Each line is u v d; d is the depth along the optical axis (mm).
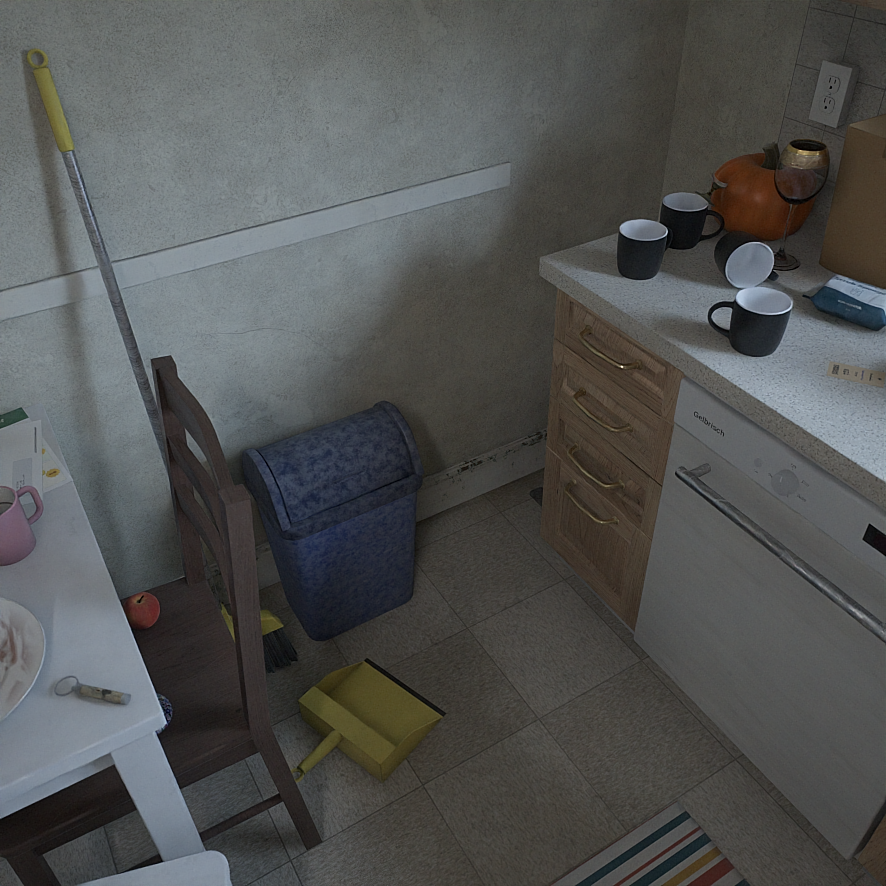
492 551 2333
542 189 2029
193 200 1604
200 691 1469
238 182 1630
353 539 1931
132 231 1576
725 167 1739
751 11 1823
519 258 2109
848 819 1516
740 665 1637
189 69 1475
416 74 1701
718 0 1886
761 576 1494
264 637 2123
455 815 1755
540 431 2516
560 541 2134
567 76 1891
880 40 1600
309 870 1675
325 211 1745
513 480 2558
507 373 2313
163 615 1602
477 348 2202
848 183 1525
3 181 1419
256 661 1311
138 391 1761
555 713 1936
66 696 1121
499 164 1914
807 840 1698
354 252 1851
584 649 2072
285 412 1990
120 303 1540
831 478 1281
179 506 1538
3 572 1297
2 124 1374
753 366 1390
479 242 2016
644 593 1848
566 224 2130
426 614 2168
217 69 1499
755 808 1752
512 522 2420
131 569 2005
